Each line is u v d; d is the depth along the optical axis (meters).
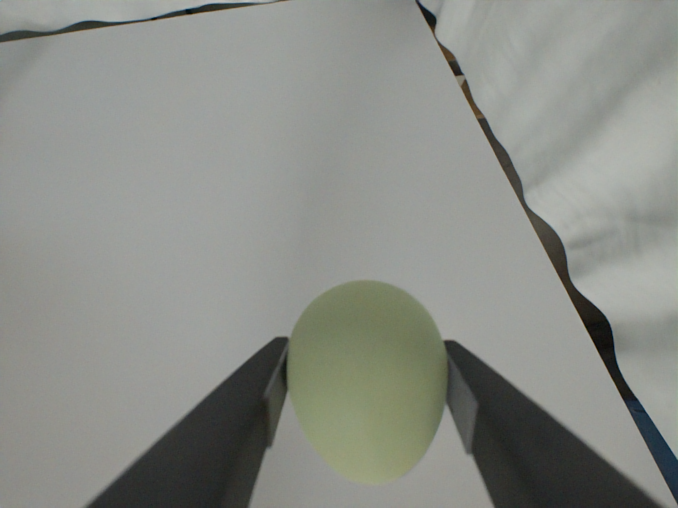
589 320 1.019
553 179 0.299
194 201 0.348
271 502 0.242
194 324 0.295
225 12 0.477
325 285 0.309
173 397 0.271
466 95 1.219
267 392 0.067
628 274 0.252
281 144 0.378
